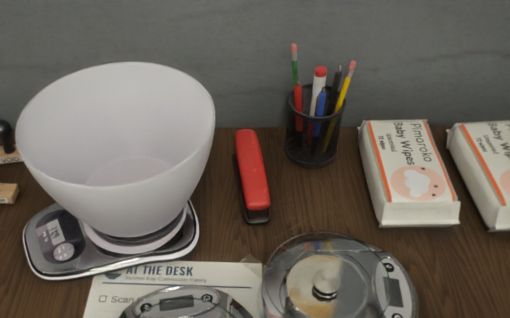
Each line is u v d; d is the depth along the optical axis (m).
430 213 0.701
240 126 0.919
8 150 0.826
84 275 0.680
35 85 0.865
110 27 0.786
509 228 0.714
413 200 0.695
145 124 0.747
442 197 0.695
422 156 0.745
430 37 0.787
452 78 0.839
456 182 0.789
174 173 0.568
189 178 0.599
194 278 0.685
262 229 0.738
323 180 0.799
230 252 0.713
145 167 0.752
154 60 0.826
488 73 0.831
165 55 0.819
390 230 0.731
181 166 0.569
